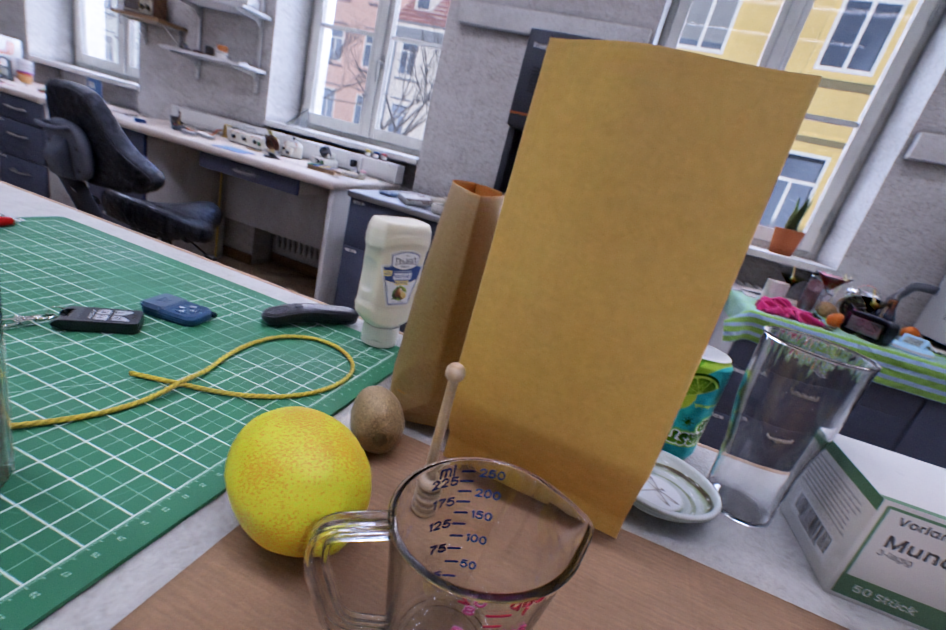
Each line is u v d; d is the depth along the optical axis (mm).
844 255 2166
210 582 240
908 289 2016
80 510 263
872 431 1685
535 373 307
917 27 2136
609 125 253
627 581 305
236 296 590
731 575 339
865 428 1690
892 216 2077
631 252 267
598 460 307
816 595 340
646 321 275
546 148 278
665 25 2469
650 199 256
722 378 426
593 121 257
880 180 2090
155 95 3324
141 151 2621
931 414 1616
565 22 2294
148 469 300
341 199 2336
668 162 249
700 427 444
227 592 237
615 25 2225
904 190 2044
